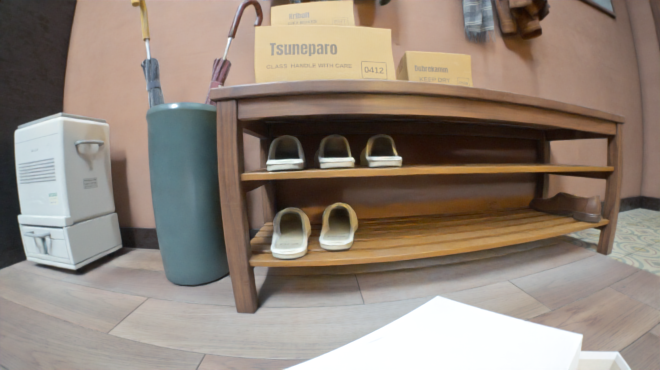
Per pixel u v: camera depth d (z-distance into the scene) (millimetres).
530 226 537
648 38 672
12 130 473
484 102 421
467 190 810
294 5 477
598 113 422
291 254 444
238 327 398
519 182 817
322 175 431
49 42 565
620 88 793
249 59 732
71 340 264
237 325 404
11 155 476
